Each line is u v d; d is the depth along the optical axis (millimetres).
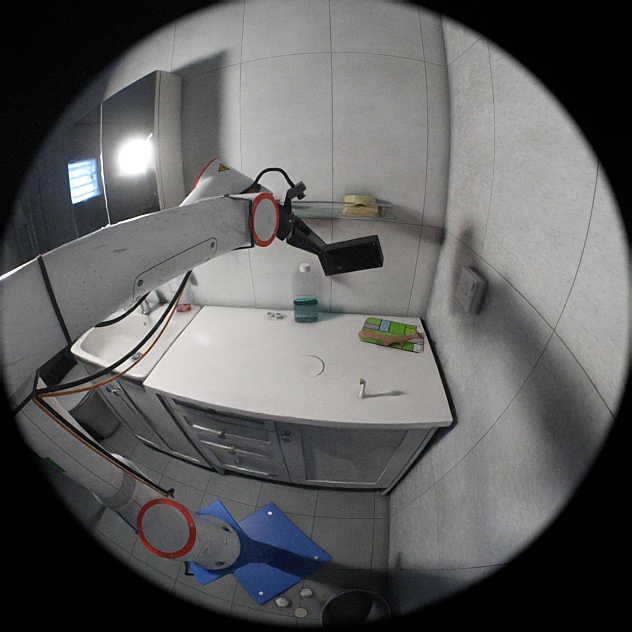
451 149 578
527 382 295
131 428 1025
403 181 676
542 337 272
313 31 410
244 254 878
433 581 294
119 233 152
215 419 712
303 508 957
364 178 691
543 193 242
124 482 247
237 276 930
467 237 561
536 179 250
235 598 468
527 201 291
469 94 372
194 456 996
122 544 539
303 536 809
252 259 886
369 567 643
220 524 351
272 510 931
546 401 235
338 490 1046
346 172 688
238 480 1077
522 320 333
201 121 617
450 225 671
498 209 396
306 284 914
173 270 212
